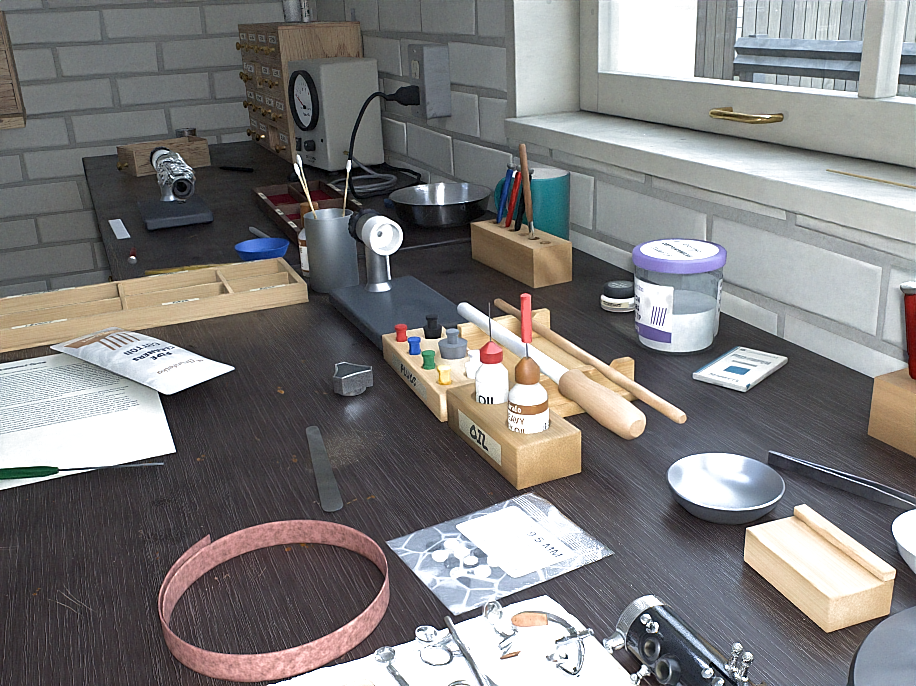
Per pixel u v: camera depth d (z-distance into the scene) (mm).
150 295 1002
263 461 663
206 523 587
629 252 1082
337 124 1708
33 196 2139
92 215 2202
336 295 966
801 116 920
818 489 590
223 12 2176
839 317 790
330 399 760
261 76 1999
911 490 584
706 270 782
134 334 869
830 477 592
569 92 1301
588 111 1305
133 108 2167
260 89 2032
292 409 745
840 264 778
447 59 1460
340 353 858
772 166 858
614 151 1029
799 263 823
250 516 592
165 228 1383
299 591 514
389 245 948
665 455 643
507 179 1112
